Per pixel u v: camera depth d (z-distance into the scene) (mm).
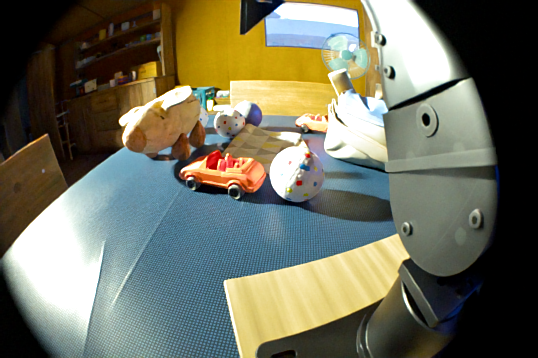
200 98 2330
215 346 136
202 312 162
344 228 239
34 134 2536
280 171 258
